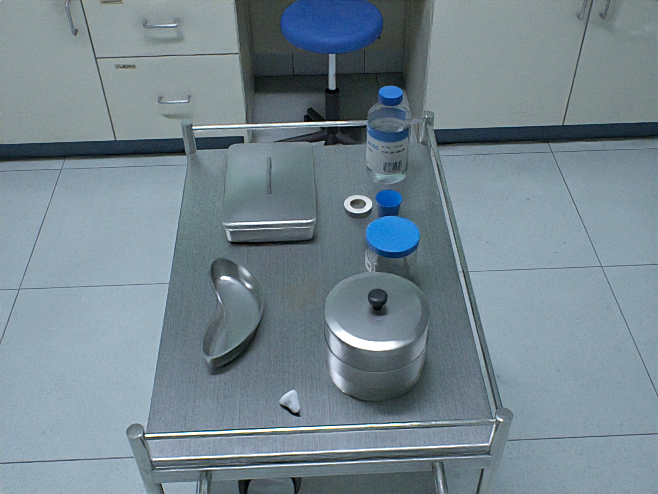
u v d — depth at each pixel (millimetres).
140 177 2709
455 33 2456
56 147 2774
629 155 2775
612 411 1969
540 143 2835
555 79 2591
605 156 2772
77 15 2356
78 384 2048
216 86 2550
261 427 991
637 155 2775
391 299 1001
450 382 1041
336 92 2588
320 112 3002
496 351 2117
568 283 2306
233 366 1064
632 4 2414
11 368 2090
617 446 1893
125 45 2433
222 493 1486
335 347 980
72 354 2124
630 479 1827
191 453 964
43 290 2306
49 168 2753
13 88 2521
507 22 2438
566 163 2744
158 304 2259
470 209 2562
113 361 2104
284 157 1341
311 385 1039
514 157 2773
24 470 1861
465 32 2455
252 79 3024
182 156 2798
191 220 1293
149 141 2775
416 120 1412
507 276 2330
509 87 2604
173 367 1064
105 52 2446
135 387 2039
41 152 2786
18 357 2118
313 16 2396
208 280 1188
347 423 994
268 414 1006
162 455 962
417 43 2741
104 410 1986
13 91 2529
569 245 2428
